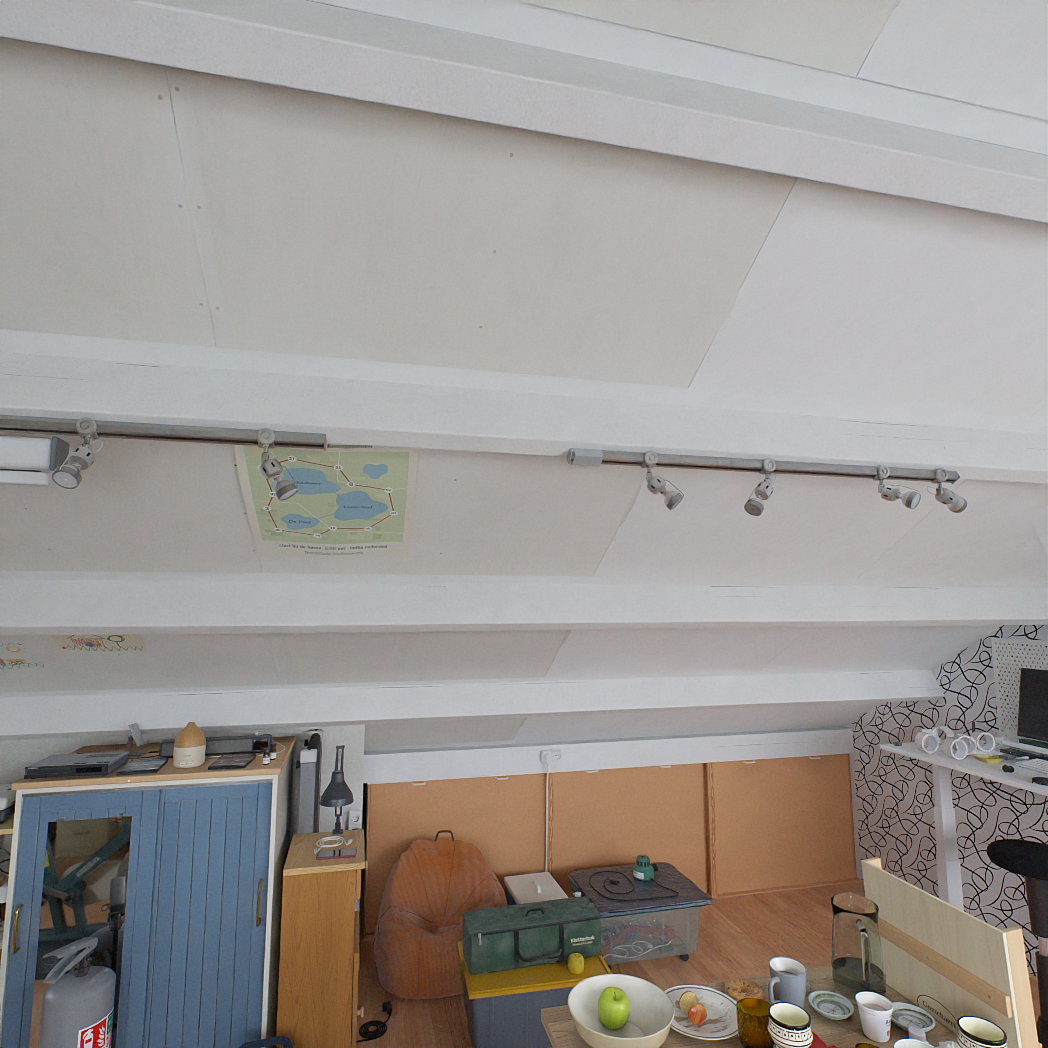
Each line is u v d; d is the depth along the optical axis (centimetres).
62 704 279.3
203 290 142.0
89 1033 209.1
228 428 151.2
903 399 197.2
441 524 218.0
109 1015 216.2
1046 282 168.6
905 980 155.8
